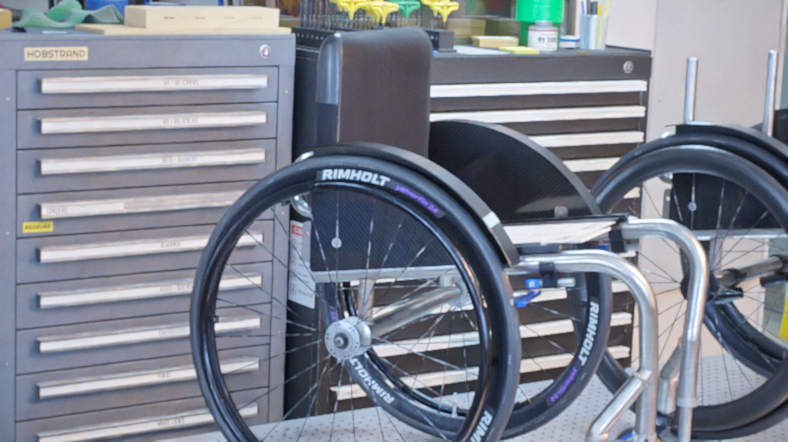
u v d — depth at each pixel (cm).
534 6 467.4
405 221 276.2
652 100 546.2
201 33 406.3
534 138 450.5
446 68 433.5
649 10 540.7
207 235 412.9
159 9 401.2
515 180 308.5
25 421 396.1
